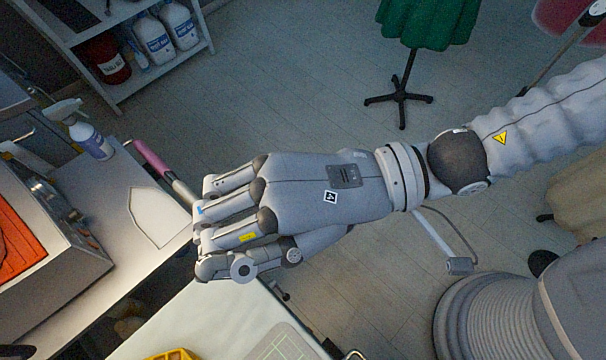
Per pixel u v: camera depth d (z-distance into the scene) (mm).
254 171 374
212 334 681
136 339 682
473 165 367
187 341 677
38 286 713
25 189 769
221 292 719
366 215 372
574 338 837
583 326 817
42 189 826
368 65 2265
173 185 1016
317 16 2519
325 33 2429
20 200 755
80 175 989
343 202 359
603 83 309
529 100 345
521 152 344
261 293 714
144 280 847
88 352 1447
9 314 715
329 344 1409
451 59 2262
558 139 330
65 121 864
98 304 815
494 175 372
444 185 388
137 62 2065
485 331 1172
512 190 1796
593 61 325
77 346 1431
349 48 2348
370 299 1562
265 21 2514
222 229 356
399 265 1631
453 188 389
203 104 2157
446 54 2285
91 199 950
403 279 1599
